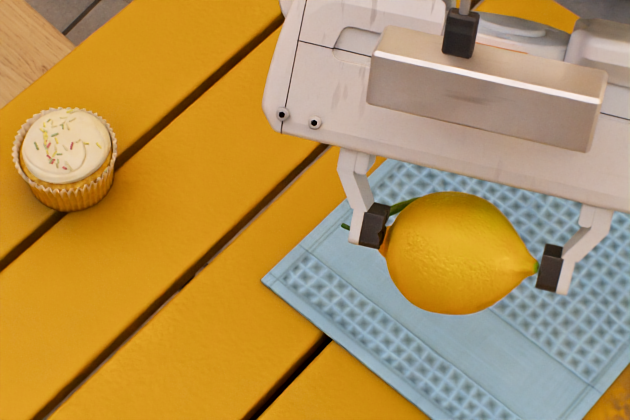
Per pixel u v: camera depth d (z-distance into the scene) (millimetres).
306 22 607
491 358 779
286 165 848
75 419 757
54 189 803
